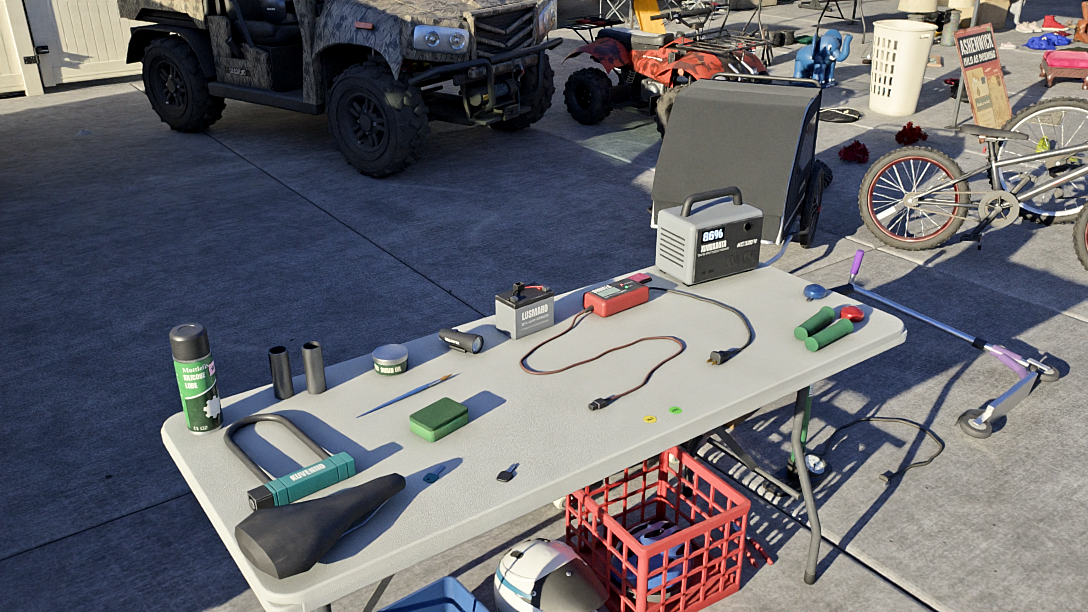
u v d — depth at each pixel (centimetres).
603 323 205.7
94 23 786.0
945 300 388.7
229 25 592.8
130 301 394.9
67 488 273.8
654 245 449.2
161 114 654.6
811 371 186.7
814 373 187.6
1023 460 282.6
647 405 173.7
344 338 361.4
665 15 600.7
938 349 348.8
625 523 249.1
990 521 256.2
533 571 207.4
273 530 132.3
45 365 343.4
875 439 293.8
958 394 318.7
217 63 610.2
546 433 165.3
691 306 213.4
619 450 160.2
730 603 228.3
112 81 826.6
